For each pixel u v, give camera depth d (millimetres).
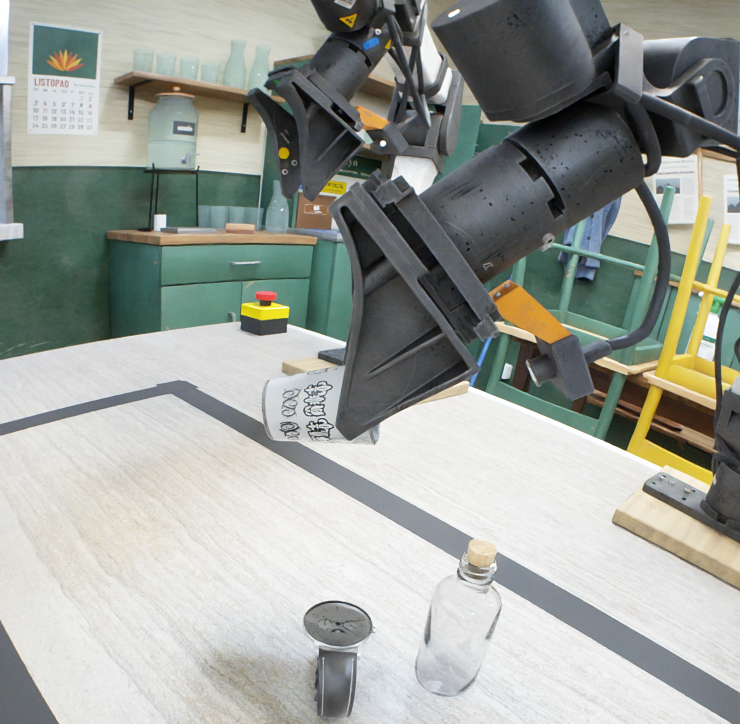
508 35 159
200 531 435
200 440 578
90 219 1555
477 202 219
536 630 389
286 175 490
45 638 312
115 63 1298
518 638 380
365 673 334
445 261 226
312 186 467
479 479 587
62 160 1372
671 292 2101
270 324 1004
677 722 326
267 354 895
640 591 450
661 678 360
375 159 2280
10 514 415
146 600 358
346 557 433
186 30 1381
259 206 2001
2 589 340
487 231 226
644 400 1326
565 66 170
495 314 248
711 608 442
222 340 948
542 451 687
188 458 539
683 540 504
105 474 492
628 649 383
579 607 419
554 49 164
